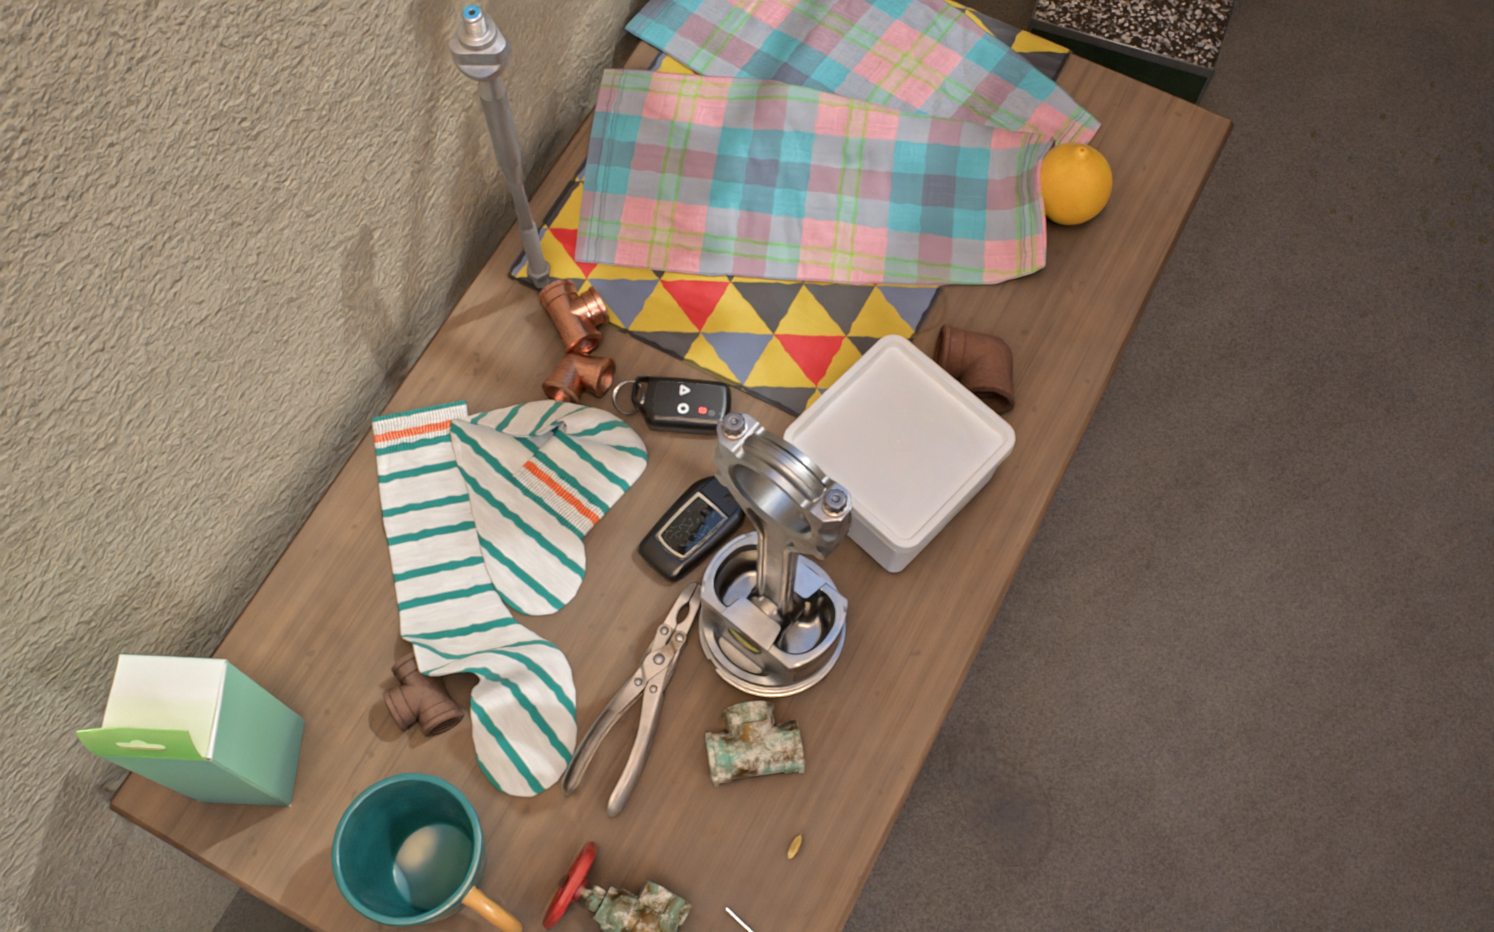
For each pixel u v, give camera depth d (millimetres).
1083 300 1067
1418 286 2008
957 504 930
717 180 1105
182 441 855
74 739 897
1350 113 2120
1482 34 2175
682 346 1052
